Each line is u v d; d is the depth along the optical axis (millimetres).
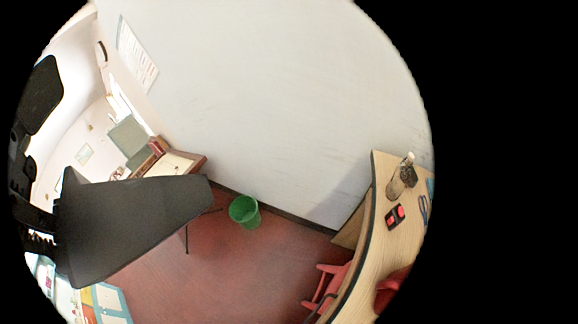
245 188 971
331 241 534
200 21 205
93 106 2075
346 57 98
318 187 438
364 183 248
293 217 764
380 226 81
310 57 161
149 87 690
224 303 580
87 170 2345
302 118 300
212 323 471
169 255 1067
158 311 610
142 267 1060
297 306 379
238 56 268
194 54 331
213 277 765
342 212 407
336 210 432
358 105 151
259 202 966
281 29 143
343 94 167
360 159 225
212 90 437
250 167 697
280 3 81
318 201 493
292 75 227
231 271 752
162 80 559
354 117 178
